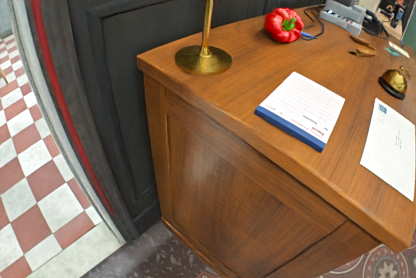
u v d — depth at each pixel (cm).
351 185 26.0
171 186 68.5
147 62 40.1
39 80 31.9
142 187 76.8
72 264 80.3
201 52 39.2
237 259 64.8
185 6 46.5
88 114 42.0
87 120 42.7
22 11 22.9
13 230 83.2
